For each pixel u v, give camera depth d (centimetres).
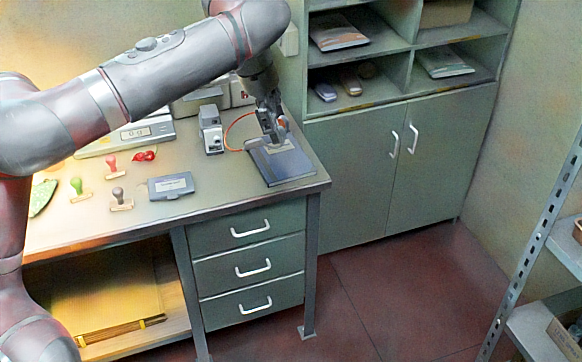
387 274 224.5
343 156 190.3
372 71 188.9
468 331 203.7
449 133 201.9
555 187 121.3
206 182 146.9
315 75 187.6
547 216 125.9
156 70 72.9
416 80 191.4
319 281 221.9
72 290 180.7
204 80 78.0
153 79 72.8
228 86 167.4
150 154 152.0
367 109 180.7
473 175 230.5
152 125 160.8
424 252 233.7
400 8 173.1
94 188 145.2
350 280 222.2
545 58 176.0
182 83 75.4
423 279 222.5
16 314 87.8
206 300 167.9
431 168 211.6
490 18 186.9
